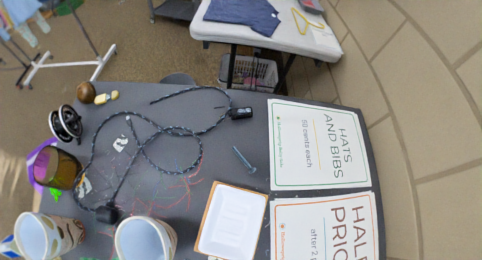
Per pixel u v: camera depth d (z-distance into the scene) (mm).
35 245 114
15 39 1186
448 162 211
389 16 363
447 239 169
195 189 295
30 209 580
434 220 212
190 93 386
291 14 668
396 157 358
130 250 164
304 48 561
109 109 329
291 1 753
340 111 442
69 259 170
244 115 362
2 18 397
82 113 309
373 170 378
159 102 361
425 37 260
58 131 223
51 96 987
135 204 259
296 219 297
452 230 166
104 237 215
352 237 291
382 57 416
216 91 401
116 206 247
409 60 319
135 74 1247
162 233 169
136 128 324
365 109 498
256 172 330
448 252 157
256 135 367
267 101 413
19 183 614
